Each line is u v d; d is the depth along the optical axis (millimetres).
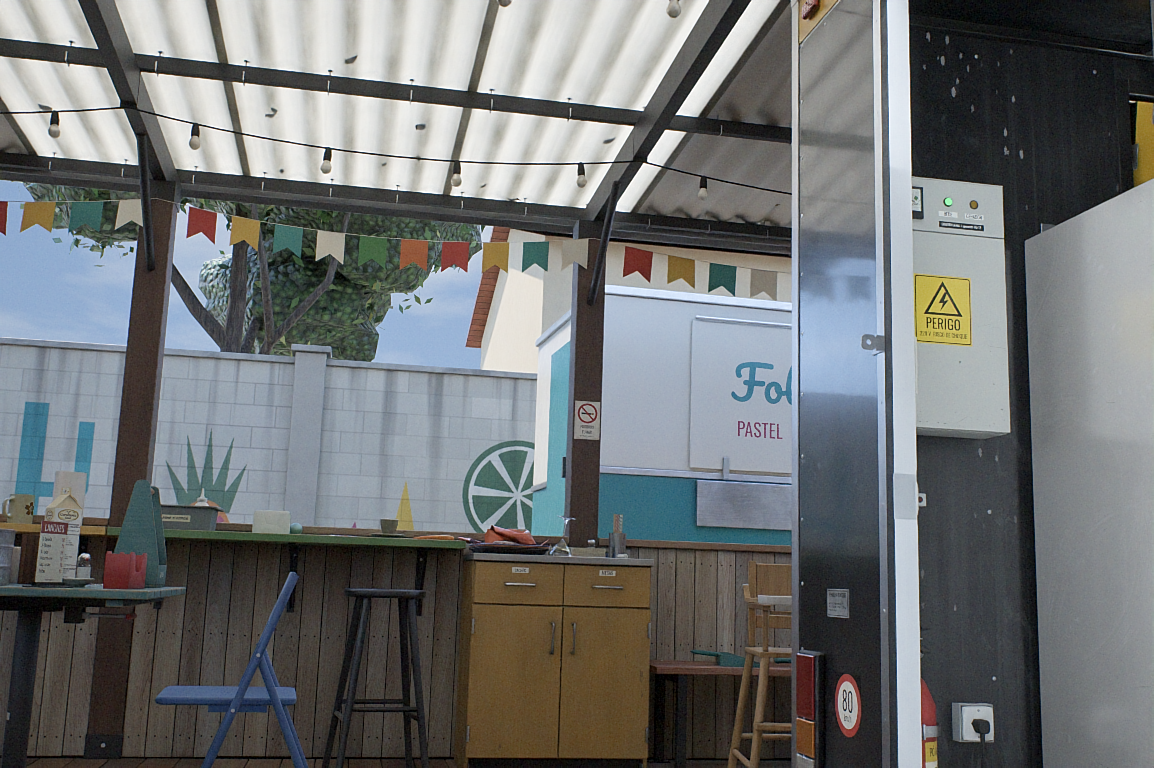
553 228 6192
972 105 3002
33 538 3177
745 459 7672
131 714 4847
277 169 5604
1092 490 2596
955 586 2775
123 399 5035
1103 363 2587
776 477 7724
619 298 7657
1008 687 2760
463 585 5130
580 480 5380
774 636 5461
